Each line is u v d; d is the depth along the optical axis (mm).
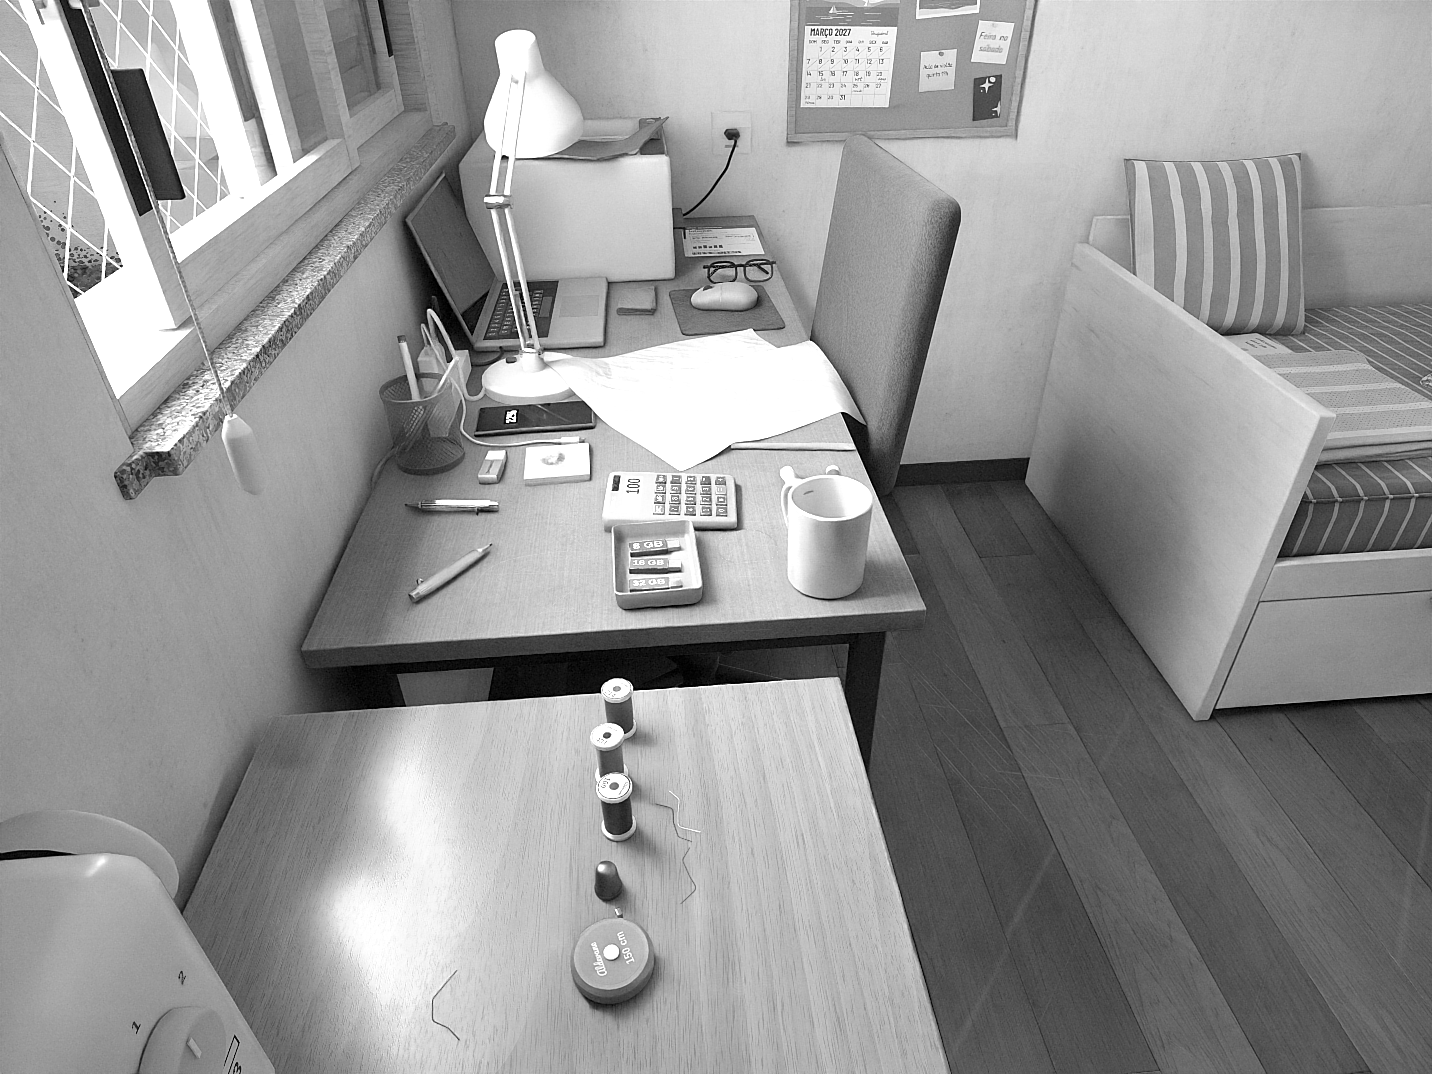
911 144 1960
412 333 1319
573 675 1857
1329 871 1454
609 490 994
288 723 735
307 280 893
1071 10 1839
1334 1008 1271
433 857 627
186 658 652
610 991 533
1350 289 2199
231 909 596
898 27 1820
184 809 637
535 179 1518
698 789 673
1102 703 1771
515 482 1049
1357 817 1540
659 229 1582
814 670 1860
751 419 1172
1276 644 1628
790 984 548
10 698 476
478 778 685
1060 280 2166
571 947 570
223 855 630
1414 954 1336
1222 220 1944
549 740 716
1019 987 1302
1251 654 1637
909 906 1411
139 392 634
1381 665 1683
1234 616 1586
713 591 873
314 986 551
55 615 515
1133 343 1866
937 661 1878
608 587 880
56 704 511
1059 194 2049
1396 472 1535
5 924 305
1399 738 1685
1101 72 1910
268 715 778
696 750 705
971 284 2153
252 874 617
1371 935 1361
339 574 904
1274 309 1977
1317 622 1605
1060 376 2210
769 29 1812
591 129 1821
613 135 1831
